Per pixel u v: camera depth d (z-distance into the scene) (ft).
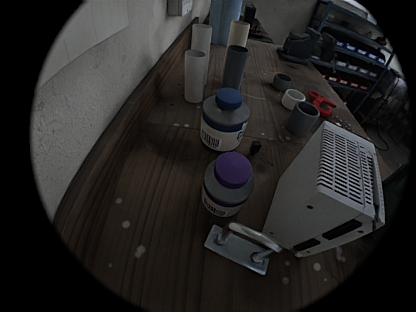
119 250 0.653
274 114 1.512
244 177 0.656
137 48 1.023
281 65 2.393
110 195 0.809
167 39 1.592
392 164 5.715
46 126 0.459
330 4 4.407
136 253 0.660
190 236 0.749
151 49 1.252
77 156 0.635
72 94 0.563
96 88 0.702
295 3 5.240
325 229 0.531
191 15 2.515
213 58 2.171
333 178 0.480
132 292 0.552
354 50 5.402
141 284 0.582
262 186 0.989
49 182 0.485
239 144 1.162
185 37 2.063
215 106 0.945
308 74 2.344
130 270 0.610
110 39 0.729
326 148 0.569
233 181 0.637
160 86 1.411
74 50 0.415
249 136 1.267
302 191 0.561
